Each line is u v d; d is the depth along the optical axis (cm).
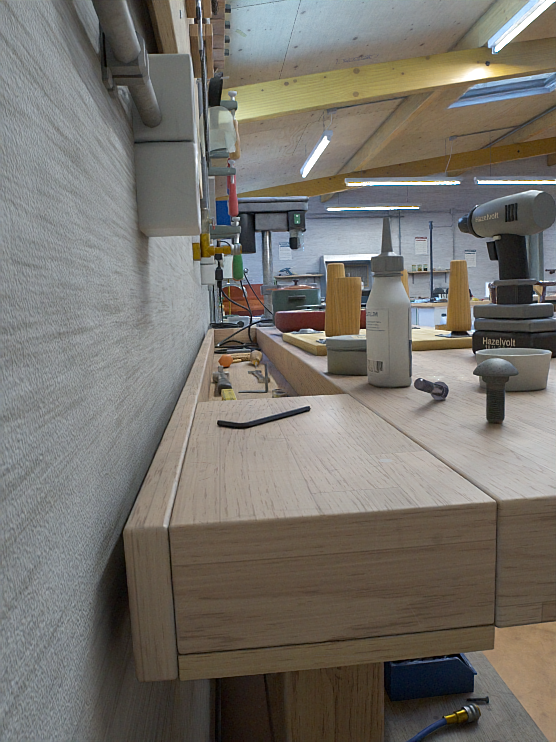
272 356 145.1
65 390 21.8
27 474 17.1
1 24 16.3
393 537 26.3
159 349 55.4
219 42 178.0
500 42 351.9
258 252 970.6
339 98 363.1
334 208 974.1
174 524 25.4
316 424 44.6
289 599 26.2
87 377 25.5
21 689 15.4
